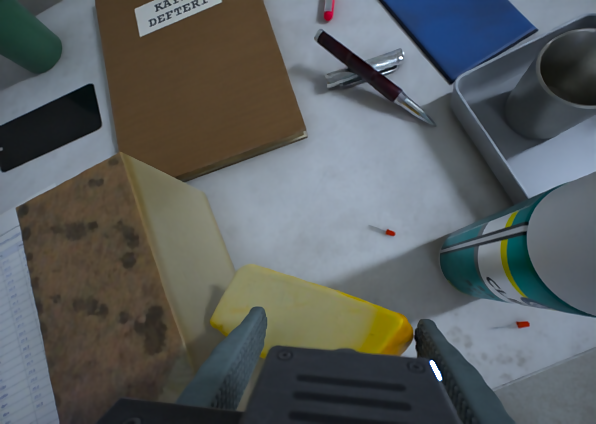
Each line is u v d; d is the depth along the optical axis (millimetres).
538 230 126
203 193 324
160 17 366
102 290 199
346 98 322
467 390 96
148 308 191
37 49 378
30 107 398
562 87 274
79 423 185
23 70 413
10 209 369
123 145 338
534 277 133
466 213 278
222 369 104
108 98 378
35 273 211
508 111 277
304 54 342
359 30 335
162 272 198
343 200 301
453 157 290
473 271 196
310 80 334
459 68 305
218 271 271
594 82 249
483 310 260
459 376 102
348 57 297
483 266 179
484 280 186
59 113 386
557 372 860
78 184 219
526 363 247
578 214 104
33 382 319
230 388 104
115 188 213
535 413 851
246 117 318
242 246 309
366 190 299
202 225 285
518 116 265
